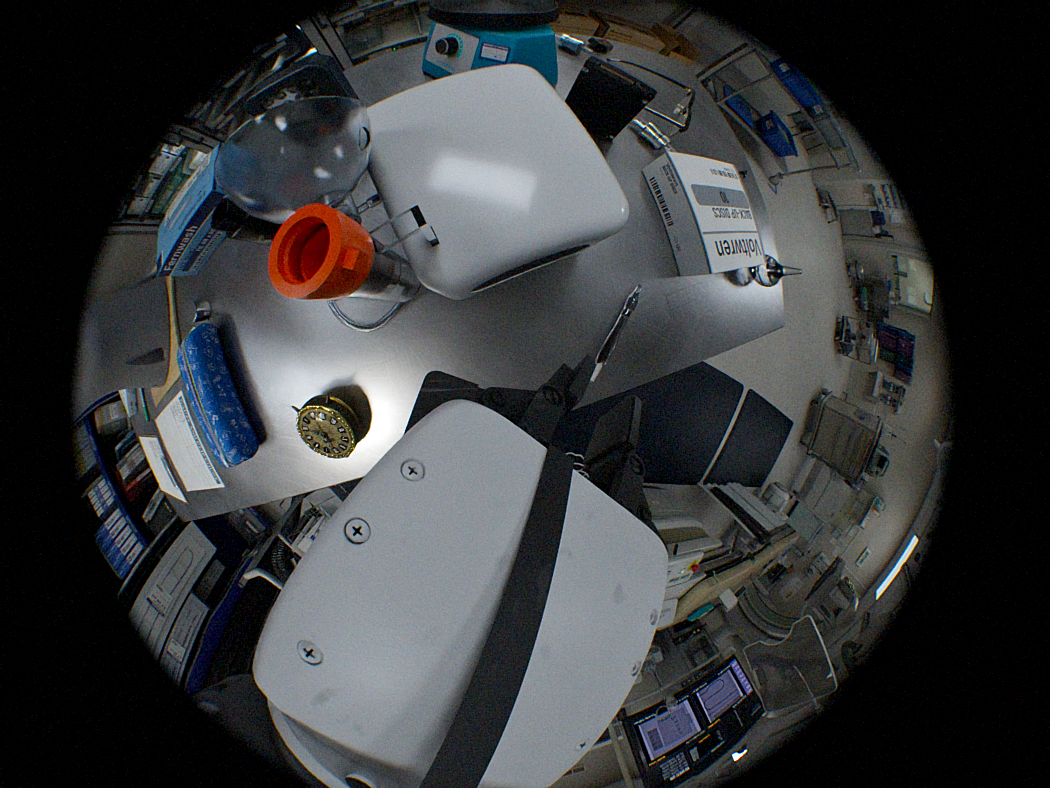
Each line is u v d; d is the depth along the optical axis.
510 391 0.096
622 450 0.104
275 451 0.251
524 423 0.083
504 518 0.051
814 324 1.303
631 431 0.105
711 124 0.140
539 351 0.253
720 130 0.142
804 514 2.339
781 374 1.412
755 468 1.752
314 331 0.213
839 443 1.212
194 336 0.132
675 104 0.132
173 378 0.163
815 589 0.623
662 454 1.427
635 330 0.256
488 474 0.057
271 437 0.243
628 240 0.220
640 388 1.241
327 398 0.208
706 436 1.445
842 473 1.112
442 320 0.231
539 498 0.057
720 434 1.467
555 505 0.058
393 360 0.237
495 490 0.055
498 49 0.062
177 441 0.203
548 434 0.085
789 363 1.392
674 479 1.535
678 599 0.825
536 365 0.257
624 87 0.082
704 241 0.174
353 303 0.211
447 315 0.230
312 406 0.203
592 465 0.115
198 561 0.446
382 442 0.266
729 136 0.145
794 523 2.500
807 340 1.350
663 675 1.743
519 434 0.070
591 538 0.057
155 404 0.156
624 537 0.063
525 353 0.252
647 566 0.060
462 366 0.249
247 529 1.060
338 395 0.241
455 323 0.233
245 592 0.627
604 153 0.178
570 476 0.068
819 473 1.845
